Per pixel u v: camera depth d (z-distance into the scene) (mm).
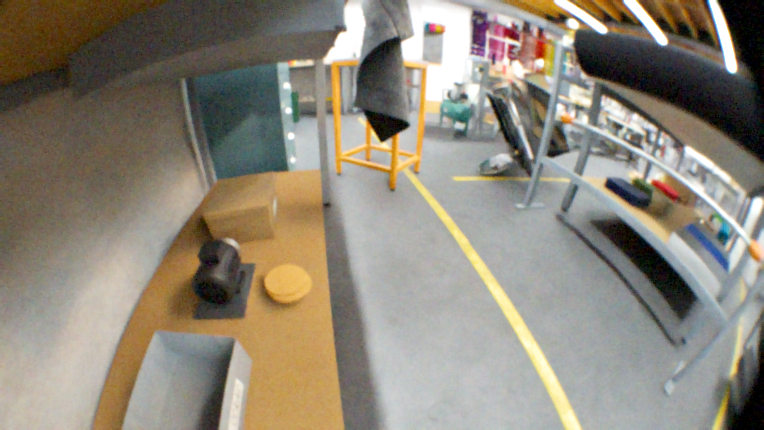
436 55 3585
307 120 3370
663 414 224
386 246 1026
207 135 1094
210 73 751
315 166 1783
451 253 982
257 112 1080
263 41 317
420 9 3107
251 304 539
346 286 851
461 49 3575
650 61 320
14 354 120
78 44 165
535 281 825
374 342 672
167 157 808
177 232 882
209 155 1057
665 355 388
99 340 388
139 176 637
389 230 1118
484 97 2282
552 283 807
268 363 422
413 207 1284
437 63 3675
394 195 1394
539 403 456
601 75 635
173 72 425
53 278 279
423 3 3037
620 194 950
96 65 214
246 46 336
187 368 388
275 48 421
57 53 138
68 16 82
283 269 600
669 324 481
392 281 867
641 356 443
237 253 562
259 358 429
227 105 1030
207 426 301
